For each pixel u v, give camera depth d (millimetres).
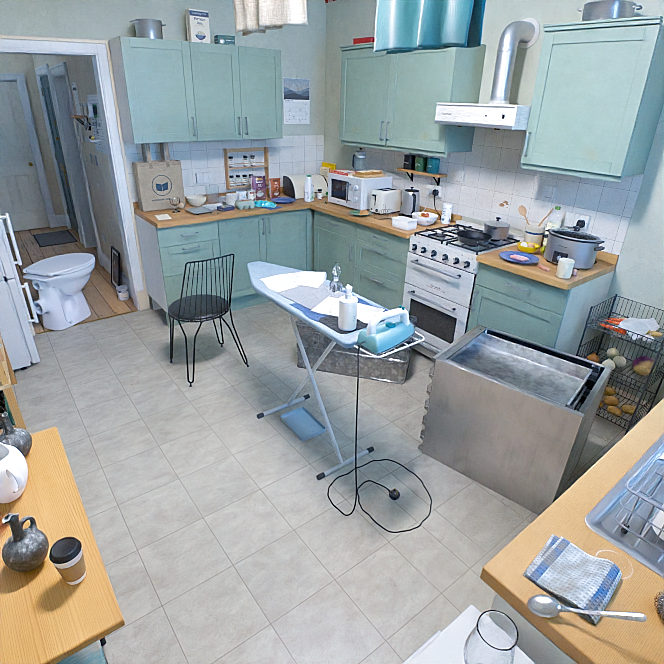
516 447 2099
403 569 1871
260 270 2540
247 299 4199
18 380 3042
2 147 5984
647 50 2064
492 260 2727
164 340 3613
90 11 3071
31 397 2873
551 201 2947
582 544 944
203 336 3691
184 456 2441
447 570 1870
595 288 2657
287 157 4459
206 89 3465
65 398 2877
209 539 1978
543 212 3011
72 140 5248
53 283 3543
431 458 2478
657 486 1025
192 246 3605
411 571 1863
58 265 3644
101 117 3482
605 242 2744
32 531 1020
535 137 2619
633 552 922
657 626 784
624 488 1085
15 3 2808
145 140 3332
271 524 2061
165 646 1567
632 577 873
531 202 3059
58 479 1280
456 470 2393
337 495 2227
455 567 1883
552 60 2425
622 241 2665
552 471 2013
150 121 3310
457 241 3130
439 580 1828
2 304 2905
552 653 802
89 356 3357
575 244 2540
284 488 2259
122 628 1616
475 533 2039
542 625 806
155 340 3609
